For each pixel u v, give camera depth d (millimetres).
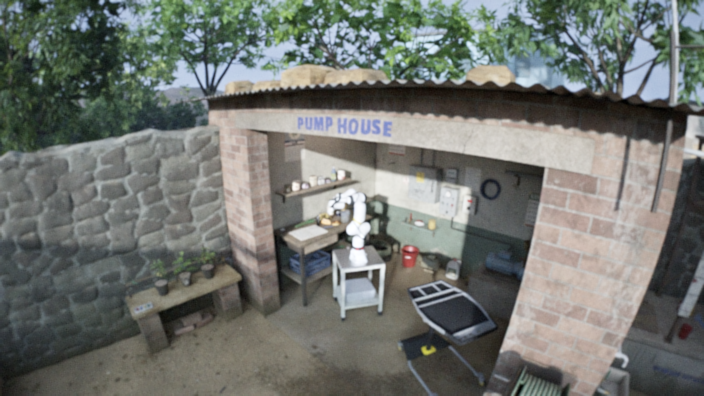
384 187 4906
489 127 1305
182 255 3114
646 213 897
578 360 1157
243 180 2995
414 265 4552
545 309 1265
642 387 1797
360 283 3556
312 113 2099
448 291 2675
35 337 1915
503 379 1210
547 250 1228
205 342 2870
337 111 1943
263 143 2948
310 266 3905
